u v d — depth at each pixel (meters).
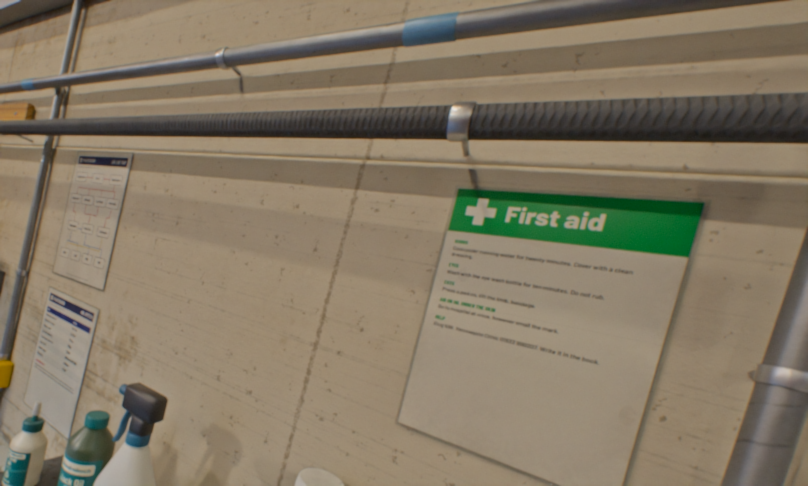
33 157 0.985
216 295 0.620
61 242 0.873
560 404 0.372
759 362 0.310
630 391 0.346
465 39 0.452
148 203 0.729
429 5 0.478
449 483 0.420
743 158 0.325
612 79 0.376
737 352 0.316
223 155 0.638
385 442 0.460
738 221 0.322
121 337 0.738
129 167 0.766
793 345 0.268
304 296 0.535
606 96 0.378
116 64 0.826
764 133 0.263
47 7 0.986
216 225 0.632
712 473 0.318
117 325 0.748
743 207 0.321
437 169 0.454
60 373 0.832
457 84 0.452
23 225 0.983
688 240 0.334
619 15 0.341
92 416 0.556
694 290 0.333
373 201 0.493
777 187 0.312
